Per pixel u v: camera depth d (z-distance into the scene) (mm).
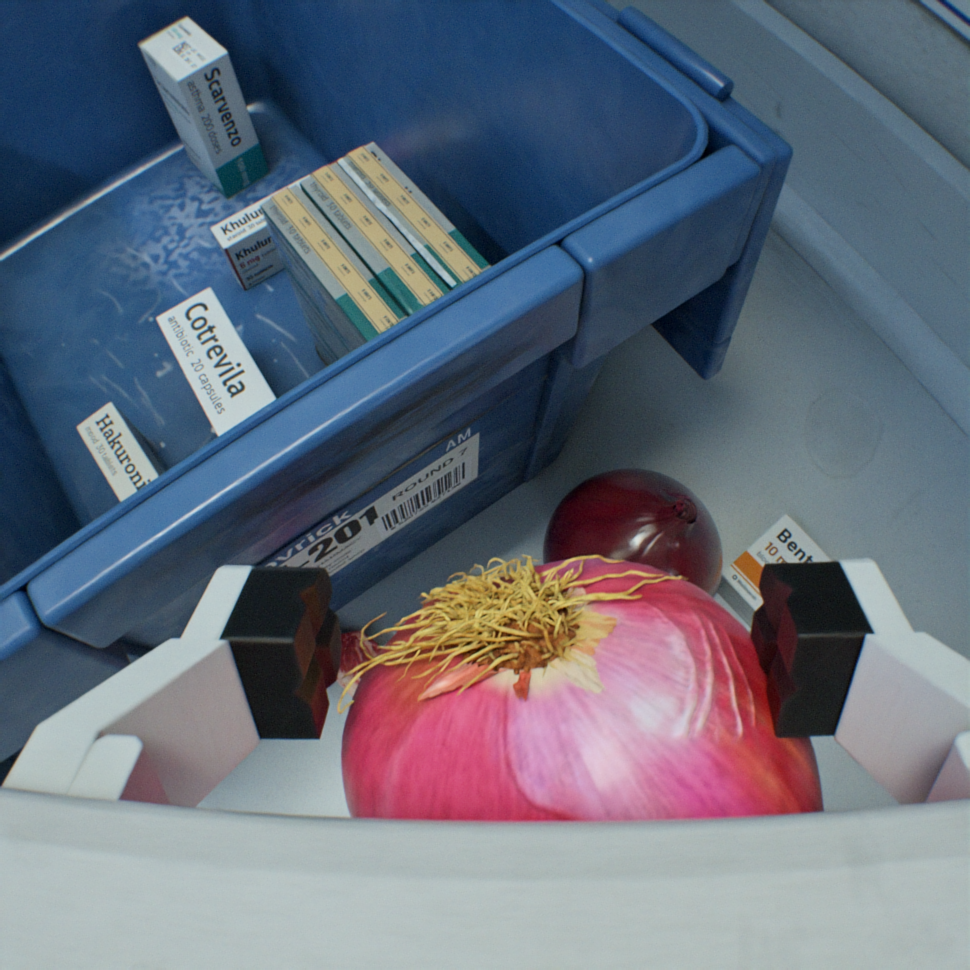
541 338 204
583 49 232
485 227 353
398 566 377
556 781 92
